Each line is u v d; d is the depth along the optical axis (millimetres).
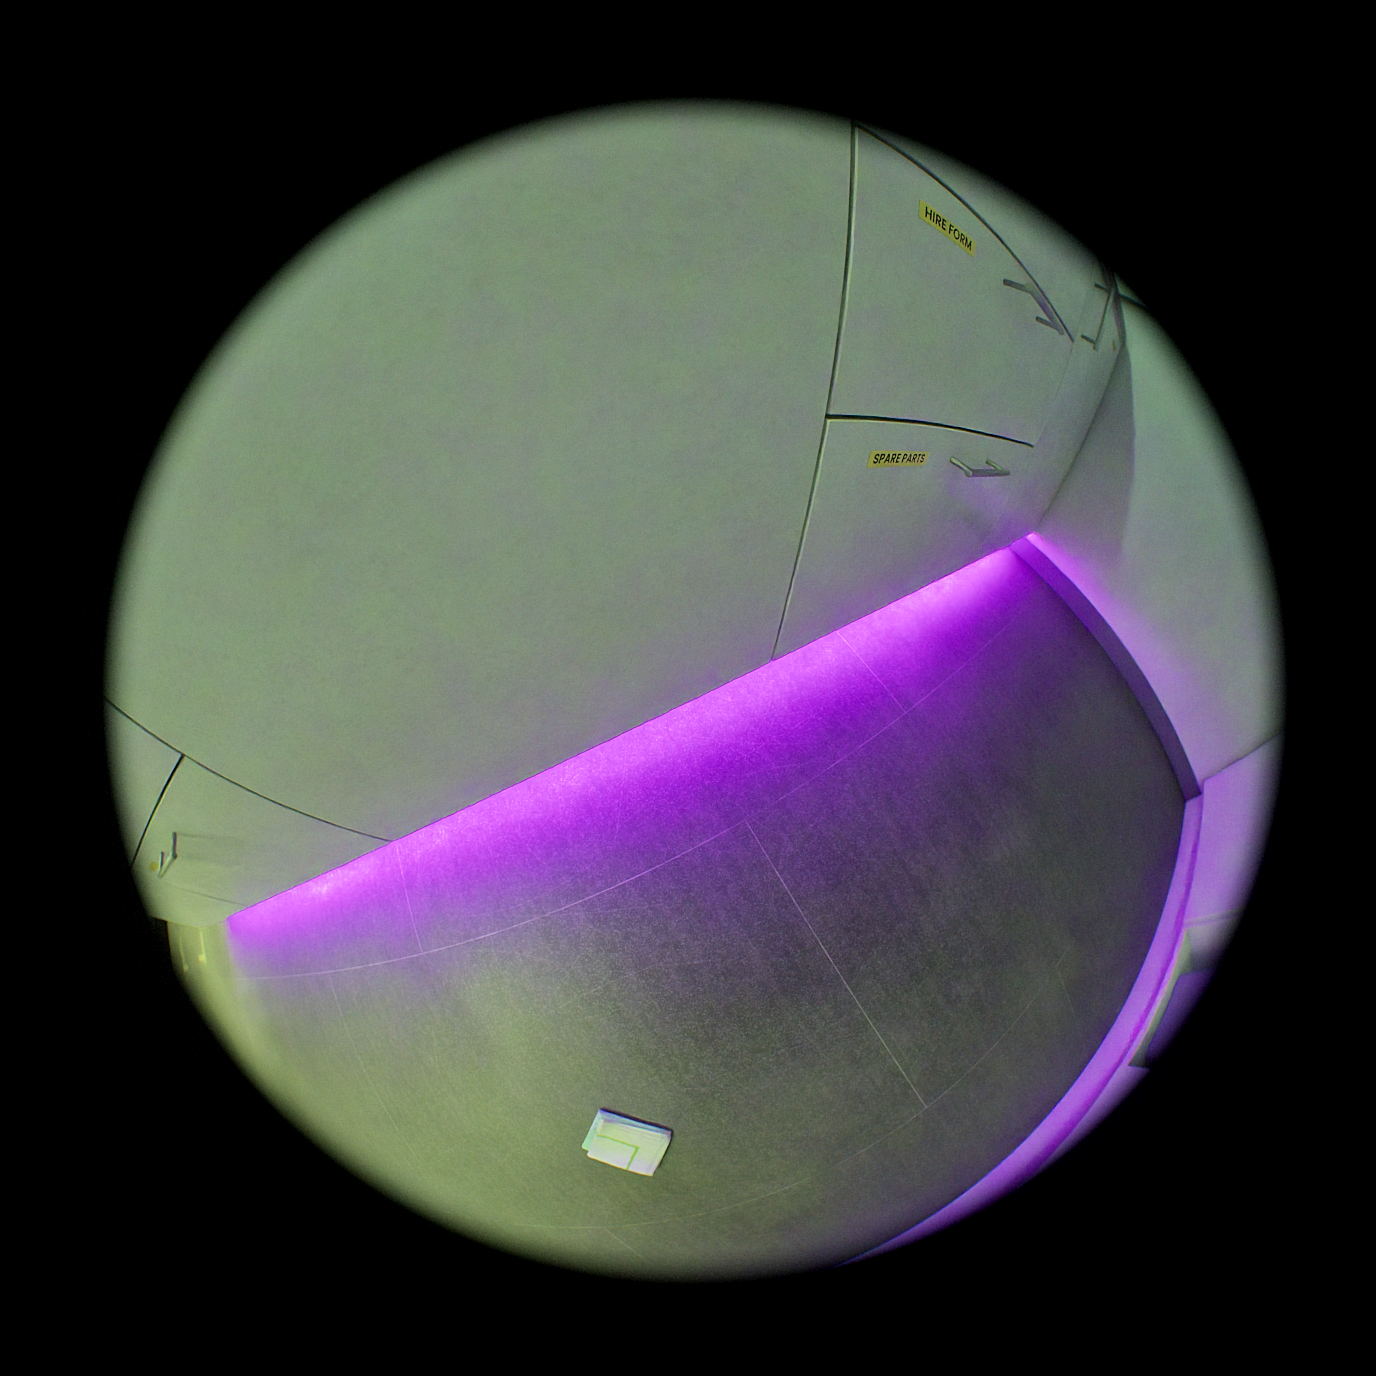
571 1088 238
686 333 109
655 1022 305
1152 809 319
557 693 287
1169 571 274
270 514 61
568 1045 279
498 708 261
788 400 163
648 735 517
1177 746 328
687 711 536
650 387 129
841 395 169
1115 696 502
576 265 62
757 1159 163
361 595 127
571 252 55
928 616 634
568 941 362
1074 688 525
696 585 268
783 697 544
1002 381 180
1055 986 220
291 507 69
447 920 360
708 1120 215
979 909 340
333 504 85
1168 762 360
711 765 490
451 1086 198
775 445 189
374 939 318
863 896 381
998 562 762
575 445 139
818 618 420
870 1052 254
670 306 94
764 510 235
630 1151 171
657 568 235
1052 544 657
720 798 465
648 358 115
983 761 463
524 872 410
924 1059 227
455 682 214
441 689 211
